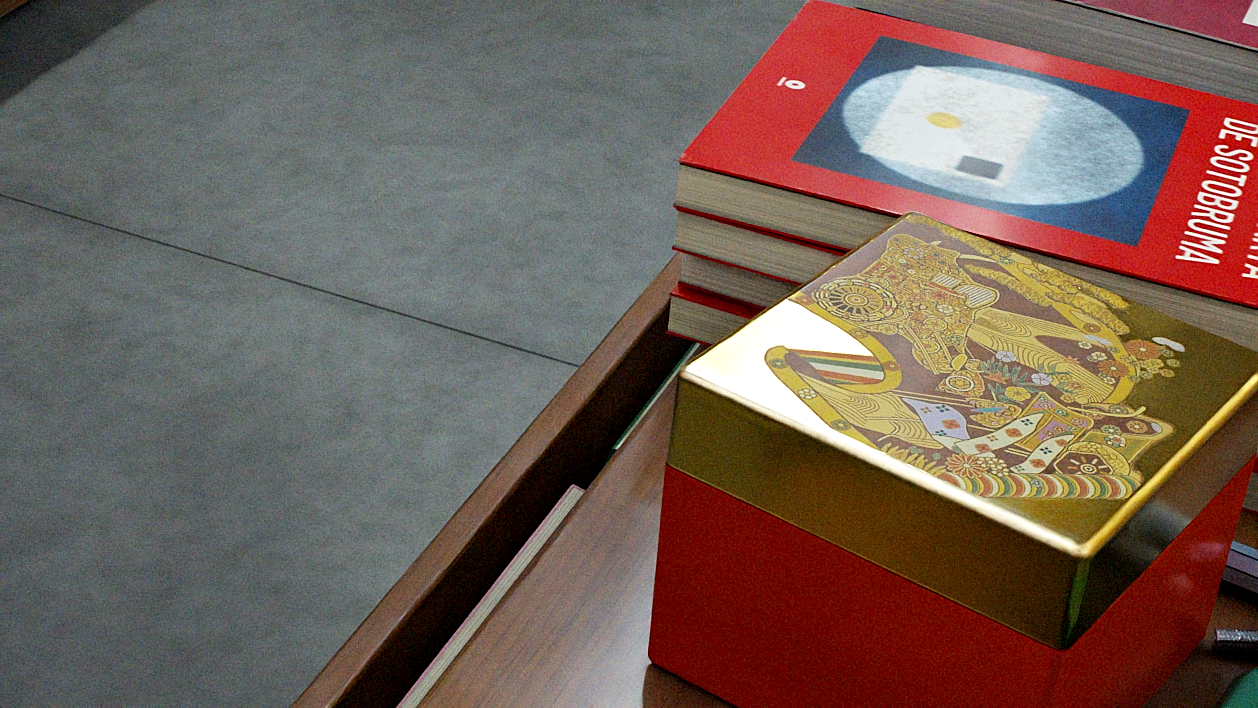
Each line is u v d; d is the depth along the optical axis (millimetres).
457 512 945
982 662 514
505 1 3028
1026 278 579
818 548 529
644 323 1070
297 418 2228
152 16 2914
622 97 2830
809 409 524
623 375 1052
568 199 2615
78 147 2625
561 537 615
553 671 571
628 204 2617
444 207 2578
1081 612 499
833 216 659
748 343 544
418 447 2206
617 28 2988
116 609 1975
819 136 686
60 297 2367
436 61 2870
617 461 645
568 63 2894
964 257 585
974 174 675
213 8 2946
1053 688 507
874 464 512
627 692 567
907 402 530
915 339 552
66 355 2282
